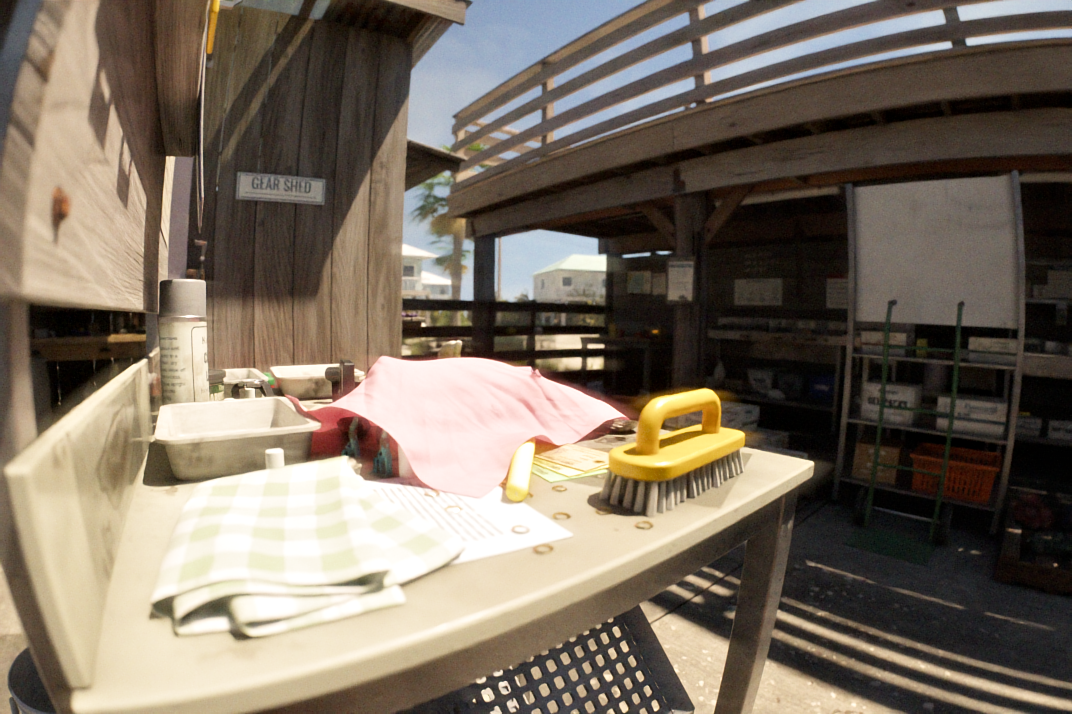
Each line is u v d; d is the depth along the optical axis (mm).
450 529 340
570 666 473
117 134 253
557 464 499
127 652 161
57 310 3283
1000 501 1694
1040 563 1214
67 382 3448
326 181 2224
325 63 2138
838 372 3927
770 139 2924
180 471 386
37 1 112
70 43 123
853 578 1649
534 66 4353
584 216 4667
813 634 1339
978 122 1786
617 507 388
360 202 2342
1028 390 3017
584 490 429
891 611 1375
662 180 3578
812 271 4761
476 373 612
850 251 2338
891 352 2304
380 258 2433
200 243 1835
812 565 1803
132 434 374
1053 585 1146
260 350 2109
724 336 4864
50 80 113
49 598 123
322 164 2202
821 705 1012
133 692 138
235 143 1940
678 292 3536
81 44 136
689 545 345
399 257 2495
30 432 149
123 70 232
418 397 531
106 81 195
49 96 116
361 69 2256
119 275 313
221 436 398
